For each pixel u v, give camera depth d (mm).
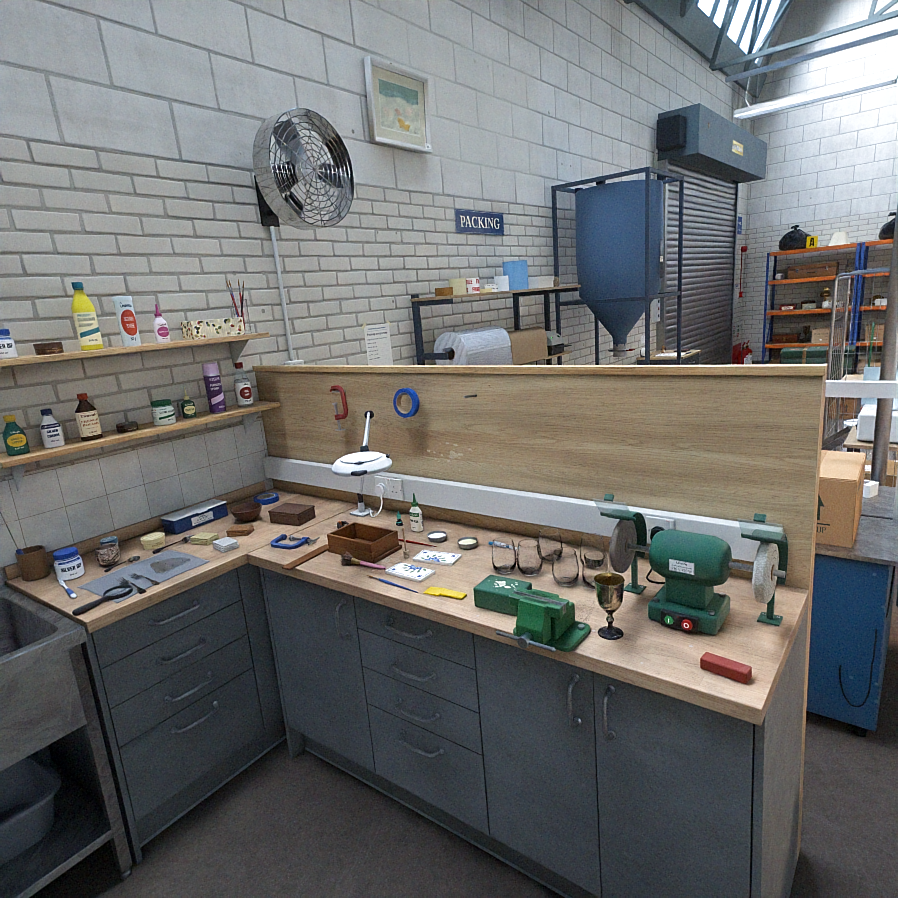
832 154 9263
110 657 1996
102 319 2441
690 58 7375
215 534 2464
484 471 2300
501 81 4417
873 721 2369
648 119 6562
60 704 1862
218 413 2704
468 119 4156
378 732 2155
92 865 2157
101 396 2463
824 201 9447
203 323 2613
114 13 2400
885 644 2552
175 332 2675
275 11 2942
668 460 1872
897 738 2421
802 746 1868
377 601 1924
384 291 3660
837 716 2441
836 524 2308
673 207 7233
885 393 2425
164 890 2037
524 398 2119
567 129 5225
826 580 2340
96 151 2384
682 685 1367
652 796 1536
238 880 2043
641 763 1531
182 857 2149
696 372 1753
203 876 2071
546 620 1497
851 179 9202
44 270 2275
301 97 3090
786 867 1756
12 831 1946
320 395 2744
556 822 1751
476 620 1700
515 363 4272
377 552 2141
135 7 2458
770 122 9612
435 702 1937
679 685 1371
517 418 2156
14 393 2234
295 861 2090
